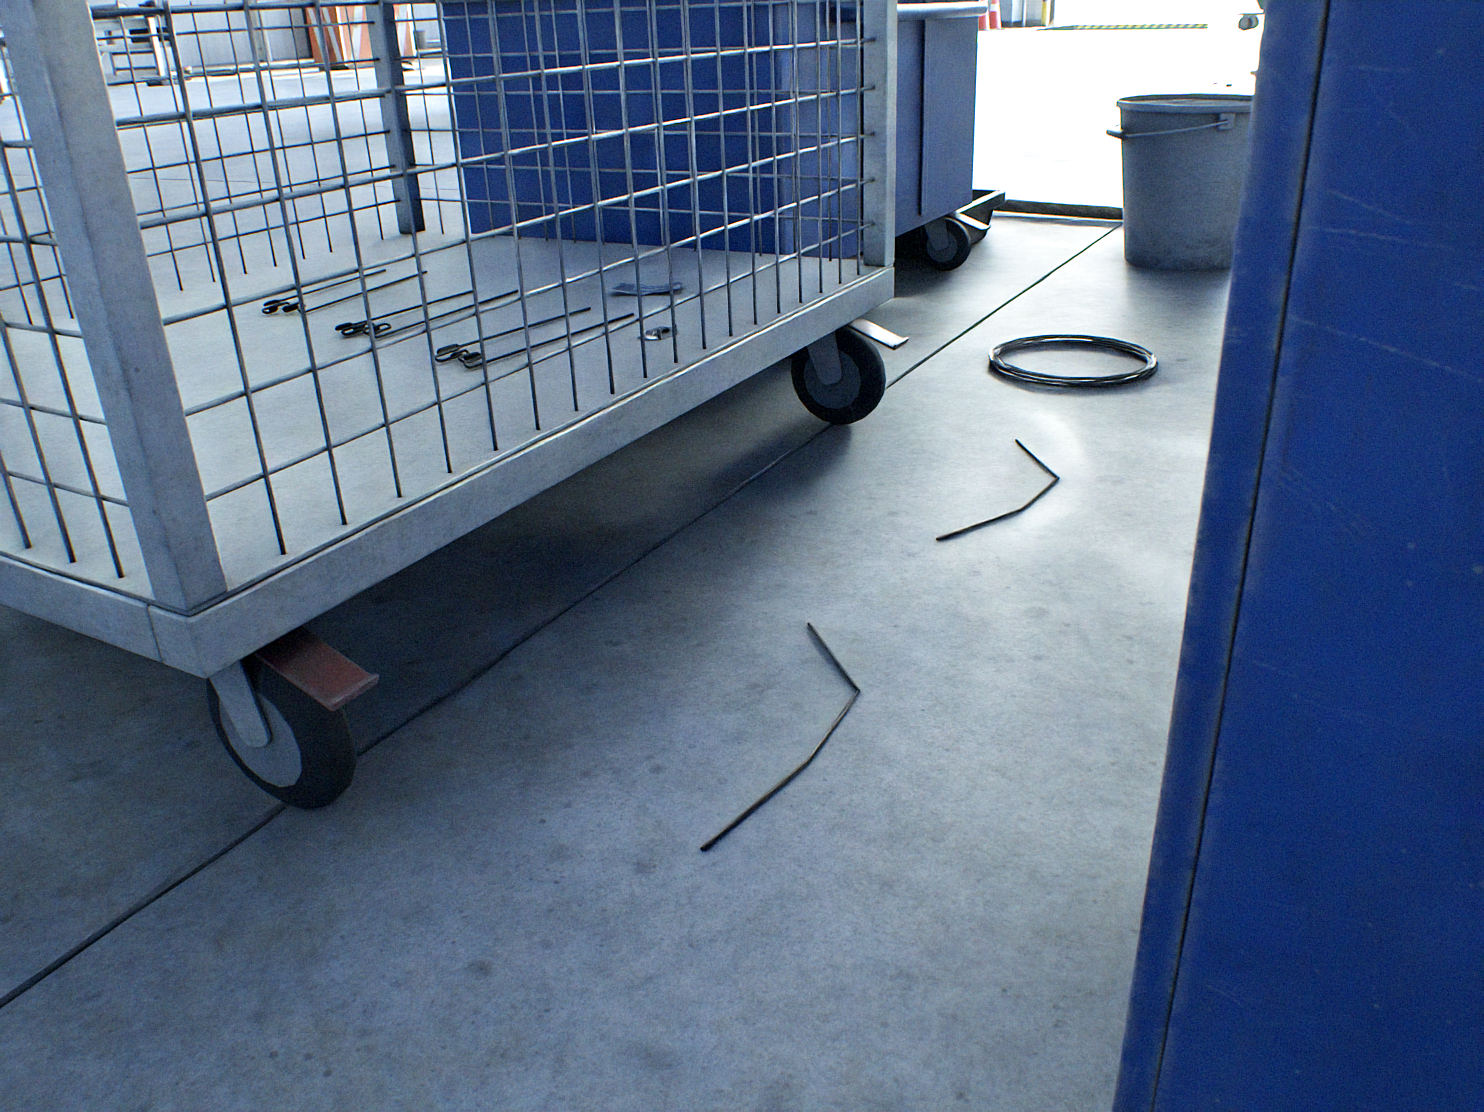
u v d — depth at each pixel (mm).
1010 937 658
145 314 588
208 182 4093
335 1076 585
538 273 1443
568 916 687
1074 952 645
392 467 776
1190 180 2112
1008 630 977
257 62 629
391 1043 604
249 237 2955
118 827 776
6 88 11495
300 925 686
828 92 1359
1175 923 365
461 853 742
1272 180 270
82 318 582
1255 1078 373
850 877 709
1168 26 17264
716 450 1395
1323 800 324
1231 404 295
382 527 760
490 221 1849
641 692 910
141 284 583
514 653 972
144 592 668
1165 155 2112
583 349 1110
